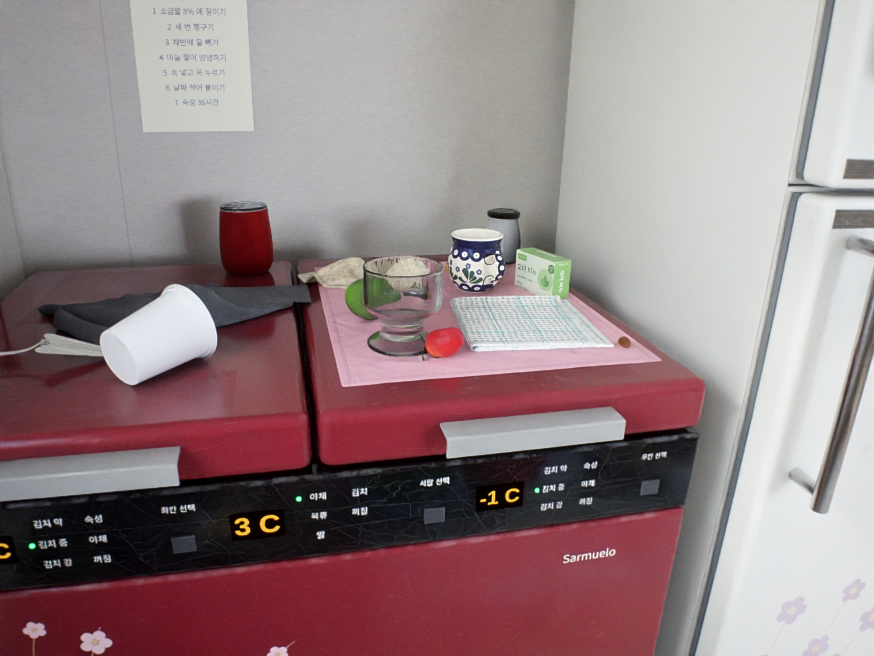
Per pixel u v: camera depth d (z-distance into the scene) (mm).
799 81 709
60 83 1130
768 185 770
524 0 1256
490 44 1271
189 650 731
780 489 822
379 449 692
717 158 859
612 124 1125
